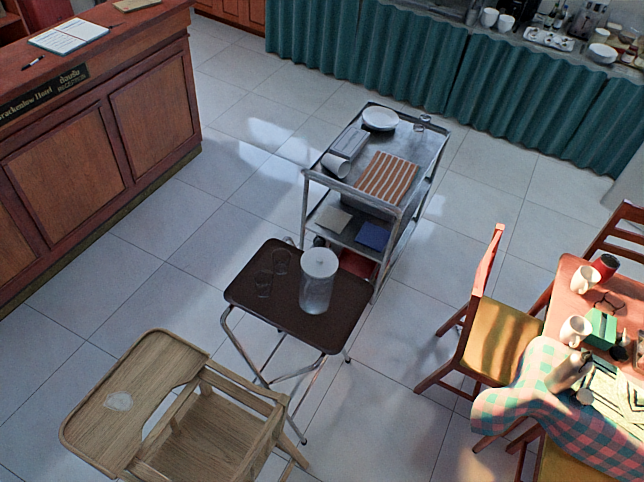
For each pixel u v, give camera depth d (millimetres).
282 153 3406
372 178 2073
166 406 2143
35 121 2022
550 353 1654
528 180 3485
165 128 2834
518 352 1994
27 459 1945
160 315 2444
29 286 2404
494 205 3266
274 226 2932
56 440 2003
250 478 1471
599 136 3384
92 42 2085
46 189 2228
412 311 2618
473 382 2373
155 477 1310
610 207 3330
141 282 2565
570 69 3179
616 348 1682
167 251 2721
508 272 2876
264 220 2957
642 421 1517
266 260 1768
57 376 2183
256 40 4467
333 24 3821
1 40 3740
